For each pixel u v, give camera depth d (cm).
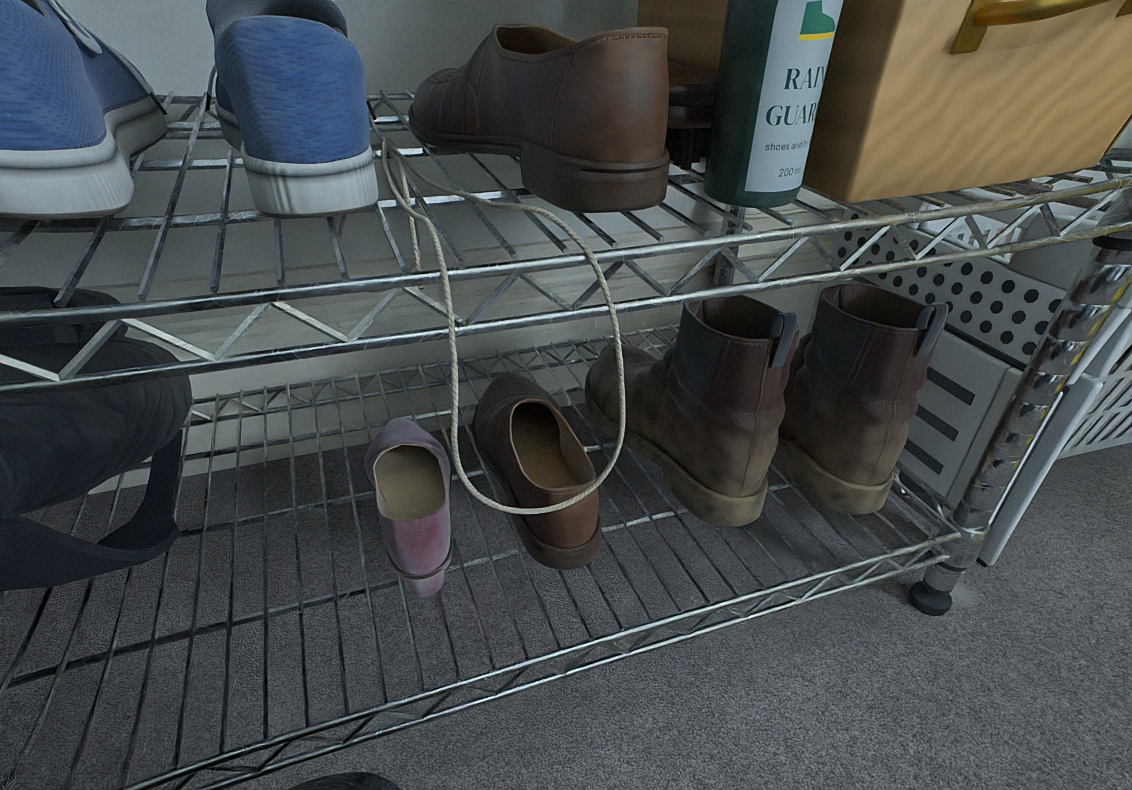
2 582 40.3
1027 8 30.0
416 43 62.3
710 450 52.4
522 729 52.0
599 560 66.5
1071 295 44.9
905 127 33.4
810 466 57.6
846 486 55.3
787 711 53.6
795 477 59.9
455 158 69.1
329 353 27.8
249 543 67.8
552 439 63.0
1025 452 51.4
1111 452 82.9
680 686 55.3
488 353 80.8
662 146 31.9
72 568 41.5
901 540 69.7
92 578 50.2
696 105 36.9
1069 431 56.7
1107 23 34.4
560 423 57.7
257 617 47.9
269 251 67.9
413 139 66.8
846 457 54.4
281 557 66.3
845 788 48.8
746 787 48.7
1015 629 60.8
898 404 50.9
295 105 28.1
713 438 51.3
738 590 63.7
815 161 36.2
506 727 52.1
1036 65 34.2
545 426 65.3
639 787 48.5
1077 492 76.6
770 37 29.4
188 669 43.9
